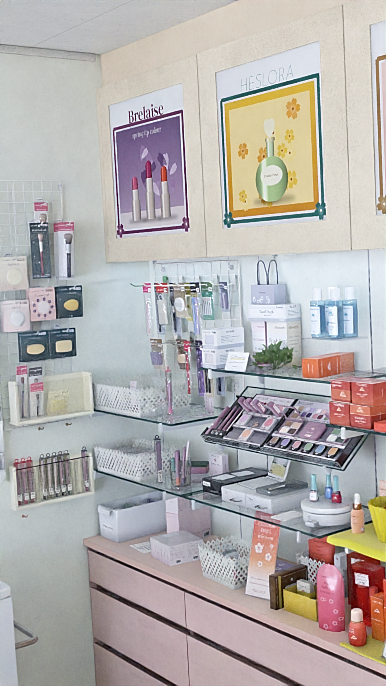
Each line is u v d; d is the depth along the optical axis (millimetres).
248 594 2776
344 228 2459
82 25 2960
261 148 2700
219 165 2854
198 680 2933
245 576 2835
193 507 2921
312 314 2665
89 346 3413
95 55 3363
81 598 3437
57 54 3273
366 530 2509
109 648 3434
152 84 3095
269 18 2658
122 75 3288
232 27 2791
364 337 2698
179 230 3060
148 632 3146
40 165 3267
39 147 3262
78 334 3384
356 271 2699
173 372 3490
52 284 3314
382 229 2355
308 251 2576
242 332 2995
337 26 2412
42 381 3285
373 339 2671
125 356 3507
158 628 3093
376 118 2344
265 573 2744
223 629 2800
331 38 2433
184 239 3033
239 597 2756
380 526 2383
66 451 3375
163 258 3138
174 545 3070
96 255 3415
